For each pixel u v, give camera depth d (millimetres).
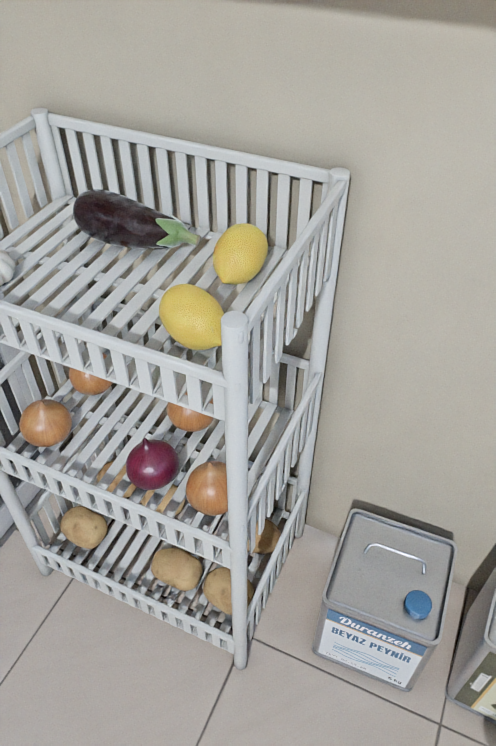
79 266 726
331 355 864
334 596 889
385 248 713
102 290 692
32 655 1023
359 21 566
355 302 784
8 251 753
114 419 936
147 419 936
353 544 948
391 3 546
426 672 1000
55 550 1099
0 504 1144
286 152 686
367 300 774
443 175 628
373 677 989
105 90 733
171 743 930
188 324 586
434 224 668
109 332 641
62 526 1095
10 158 749
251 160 684
